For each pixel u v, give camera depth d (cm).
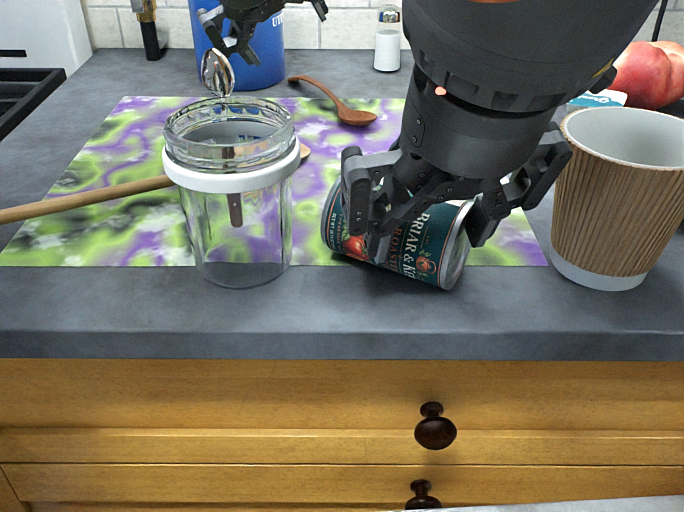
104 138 65.7
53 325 41.5
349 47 91.5
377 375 47.2
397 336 41.5
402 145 32.9
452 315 42.6
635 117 45.0
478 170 30.3
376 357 42.7
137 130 67.4
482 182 34.4
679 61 67.2
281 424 52.1
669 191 38.2
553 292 44.7
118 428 52.4
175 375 47.3
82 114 71.2
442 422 46.6
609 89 71.2
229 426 52.2
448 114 28.1
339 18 89.0
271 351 42.4
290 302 43.6
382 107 73.1
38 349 42.3
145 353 42.6
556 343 41.9
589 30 21.3
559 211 44.1
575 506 41.0
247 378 48.6
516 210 53.9
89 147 63.9
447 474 55.1
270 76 77.7
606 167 38.4
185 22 89.4
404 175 33.6
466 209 41.5
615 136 46.0
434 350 42.3
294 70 84.0
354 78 81.5
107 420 51.8
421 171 33.6
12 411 51.1
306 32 90.2
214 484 56.1
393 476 55.3
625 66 68.3
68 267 46.9
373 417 51.5
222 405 50.6
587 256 43.3
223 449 52.9
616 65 69.4
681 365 46.5
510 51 22.4
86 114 71.2
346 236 44.1
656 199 38.7
